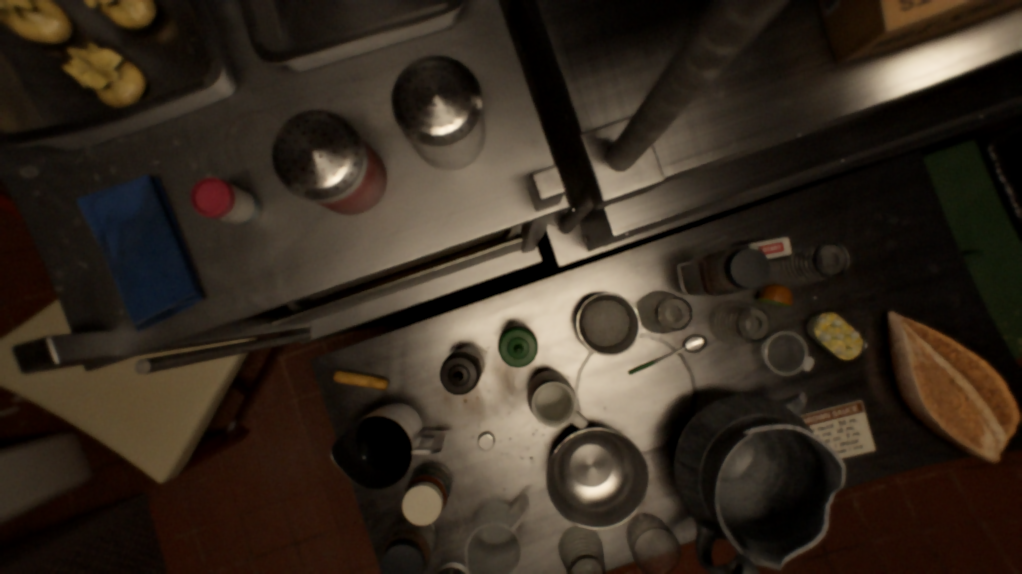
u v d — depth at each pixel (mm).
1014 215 1282
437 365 994
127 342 494
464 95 405
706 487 813
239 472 1866
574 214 753
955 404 923
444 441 921
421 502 881
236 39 499
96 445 1868
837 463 775
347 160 405
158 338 494
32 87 494
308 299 966
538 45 824
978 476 1864
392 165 497
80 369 1413
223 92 480
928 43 490
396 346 995
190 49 496
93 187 497
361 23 496
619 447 981
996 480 1864
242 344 726
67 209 496
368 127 497
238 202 451
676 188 729
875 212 999
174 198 496
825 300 996
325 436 1868
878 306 995
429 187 496
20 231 1882
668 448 990
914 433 991
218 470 1866
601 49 491
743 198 943
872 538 1859
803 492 899
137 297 471
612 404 992
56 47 496
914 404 952
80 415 1411
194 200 437
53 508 1864
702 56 258
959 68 489
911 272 996
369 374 994
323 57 477
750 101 490
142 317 471
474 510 989
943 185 1264
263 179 497
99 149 497
